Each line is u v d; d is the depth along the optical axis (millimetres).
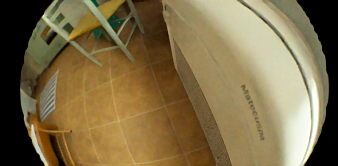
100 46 885
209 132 355
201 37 143
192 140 562
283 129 51
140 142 578
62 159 479
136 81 709
